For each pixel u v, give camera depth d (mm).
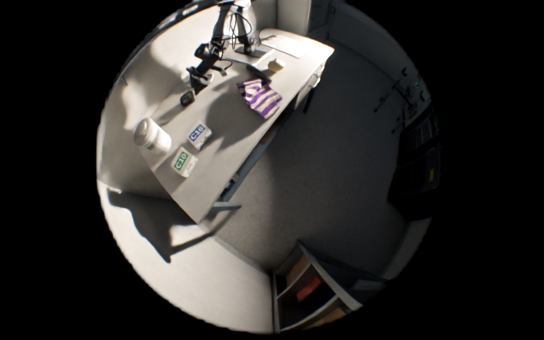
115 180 457
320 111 1606
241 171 1222
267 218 1278
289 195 1338
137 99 445
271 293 718
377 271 986
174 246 623
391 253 1045
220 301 402
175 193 482
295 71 656
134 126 512
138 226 471
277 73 649
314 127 1542
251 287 700
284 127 1539
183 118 578
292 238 1219
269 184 1369
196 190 487
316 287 522
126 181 572
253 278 847
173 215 969
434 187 442
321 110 1610
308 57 702
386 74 1940
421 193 670
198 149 519
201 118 574
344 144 1486
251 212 1294
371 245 1137
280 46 731
